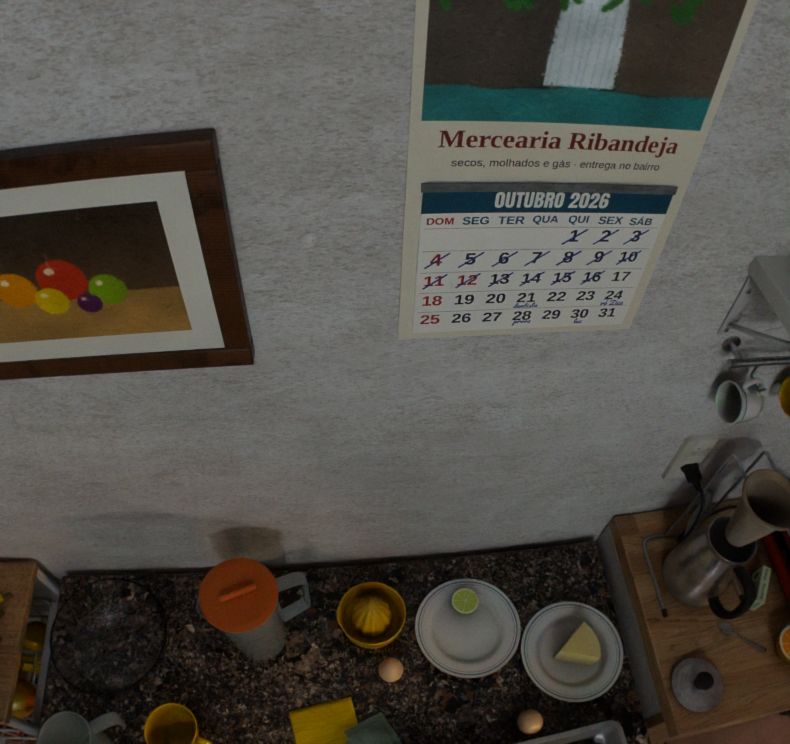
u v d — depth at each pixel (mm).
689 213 604
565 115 503
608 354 771
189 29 418
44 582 1096
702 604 1022
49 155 458
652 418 902
